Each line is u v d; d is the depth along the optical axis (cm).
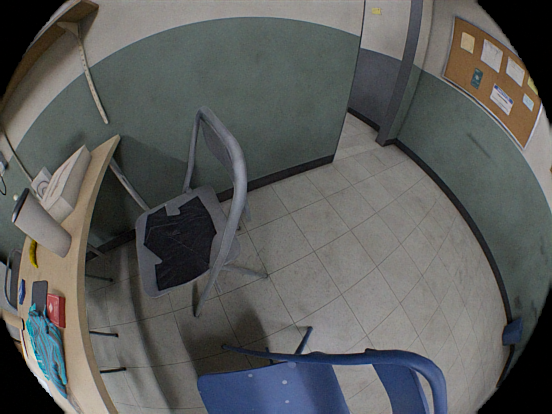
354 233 103.3
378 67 135.2
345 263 91.7
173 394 41.3
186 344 63.2
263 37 48.9
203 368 55.9
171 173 82.2
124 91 39.5
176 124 64.4
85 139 40.0
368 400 38.2
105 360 40.2
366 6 79.4
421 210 113.3
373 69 143.3
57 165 33.9
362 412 33.1
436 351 44.4
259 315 76.0
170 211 59.2
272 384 27.2
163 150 70.2
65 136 30.6
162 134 64.1
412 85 103.6
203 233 53.7
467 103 59.9
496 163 50.7
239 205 28.6
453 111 80.4
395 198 121.0
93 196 28.8
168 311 73.3
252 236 103.3
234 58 52.9
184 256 47.8
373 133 186.7
